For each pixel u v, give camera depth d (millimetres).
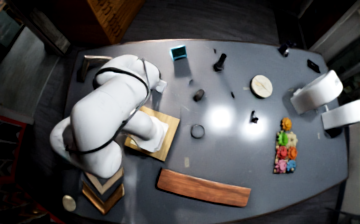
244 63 818
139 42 862
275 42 1944
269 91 736
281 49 827
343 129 687
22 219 716
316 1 1574
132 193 616
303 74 807
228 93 762
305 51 871
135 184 629
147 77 354
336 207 1144
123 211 586
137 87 292
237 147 680
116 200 577
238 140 690
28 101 1663
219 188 604
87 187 598
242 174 640
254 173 639
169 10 2104
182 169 653
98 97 209
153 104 744
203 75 792
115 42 1820
